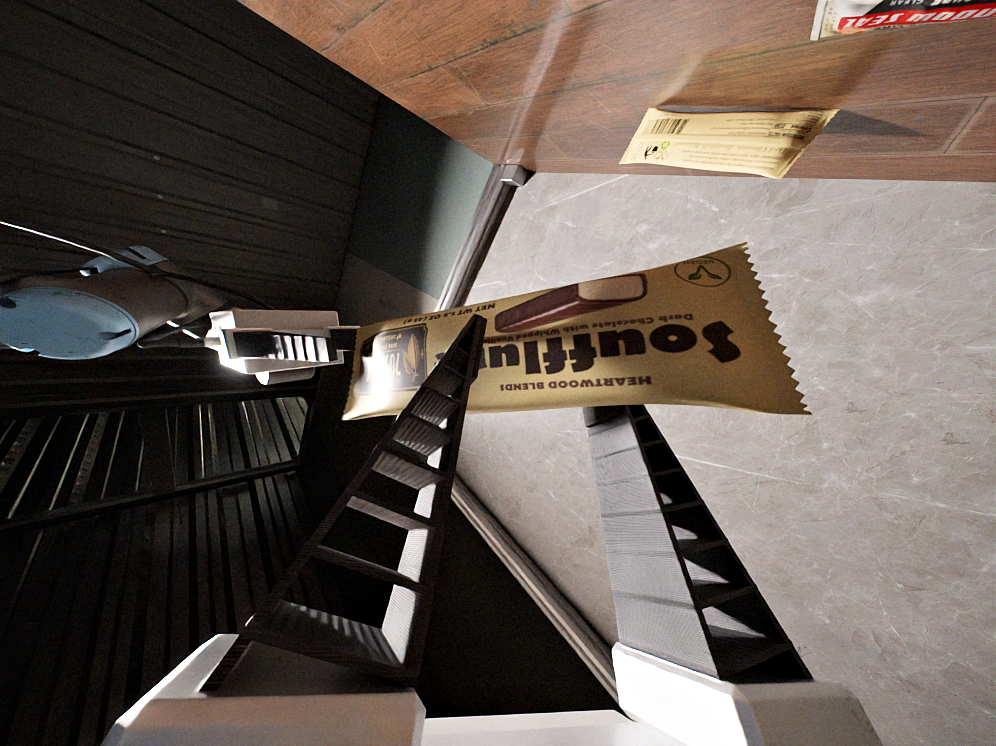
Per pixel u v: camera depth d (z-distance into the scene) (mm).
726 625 63
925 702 312
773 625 57
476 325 92
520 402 96
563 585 621
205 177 1114
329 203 1388
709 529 69
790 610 381
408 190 1068
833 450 350
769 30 203
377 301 1280
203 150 1074
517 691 774
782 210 372
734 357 72
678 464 79
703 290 81
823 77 224
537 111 392
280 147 1178
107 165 983
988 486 282
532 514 672
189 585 1533
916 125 241
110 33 841
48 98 854
